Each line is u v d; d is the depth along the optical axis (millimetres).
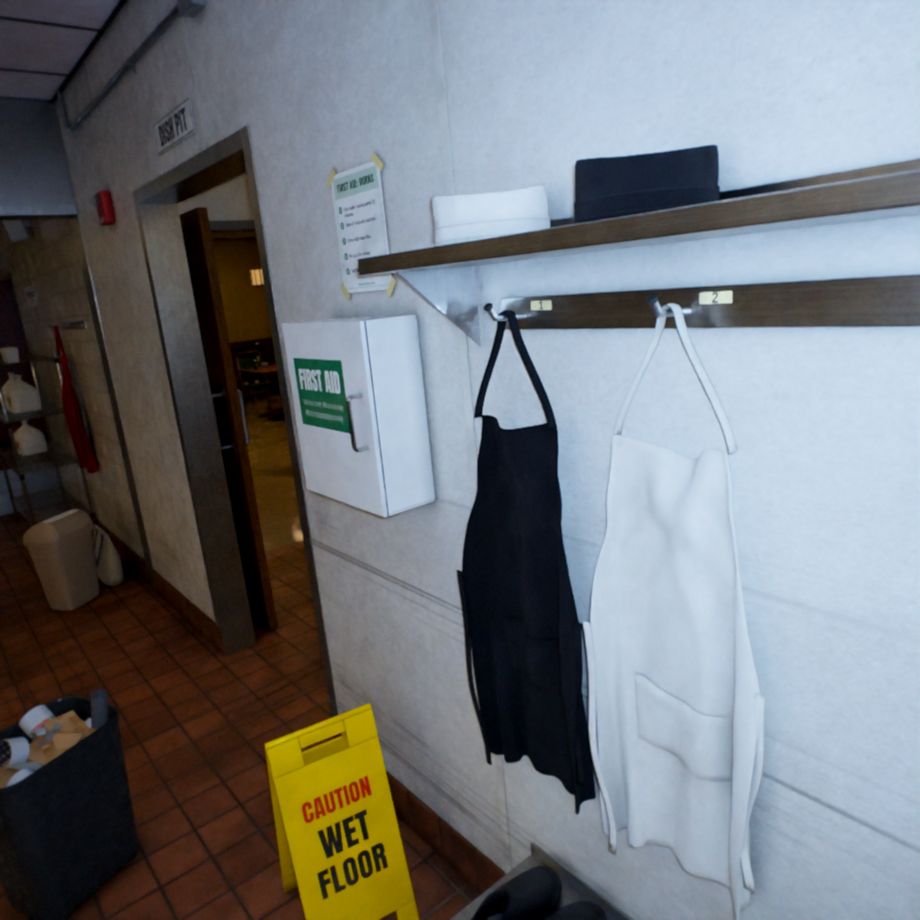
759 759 1004
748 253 935
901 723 920
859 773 982
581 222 889
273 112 1826
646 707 1216
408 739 2055
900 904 977
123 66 2552
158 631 3675
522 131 1190
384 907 1780
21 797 1805
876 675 931
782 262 903
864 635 932
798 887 1106
